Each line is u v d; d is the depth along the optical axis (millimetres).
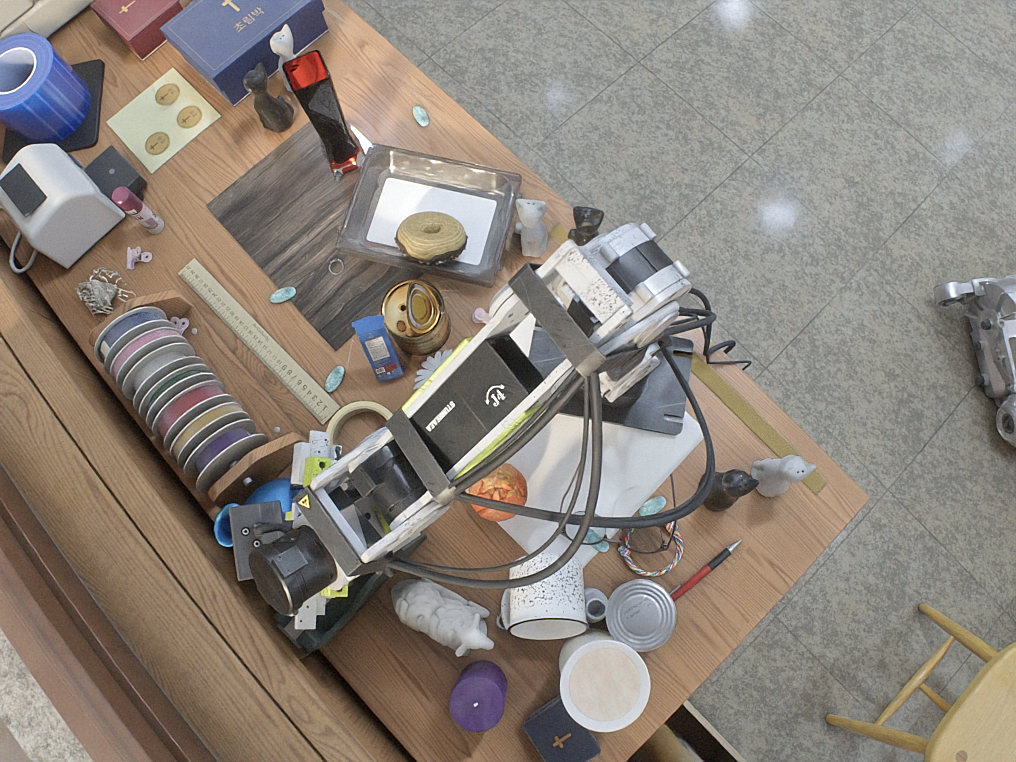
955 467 1738
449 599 797
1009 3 2094
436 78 2011
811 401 1781
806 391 1787
